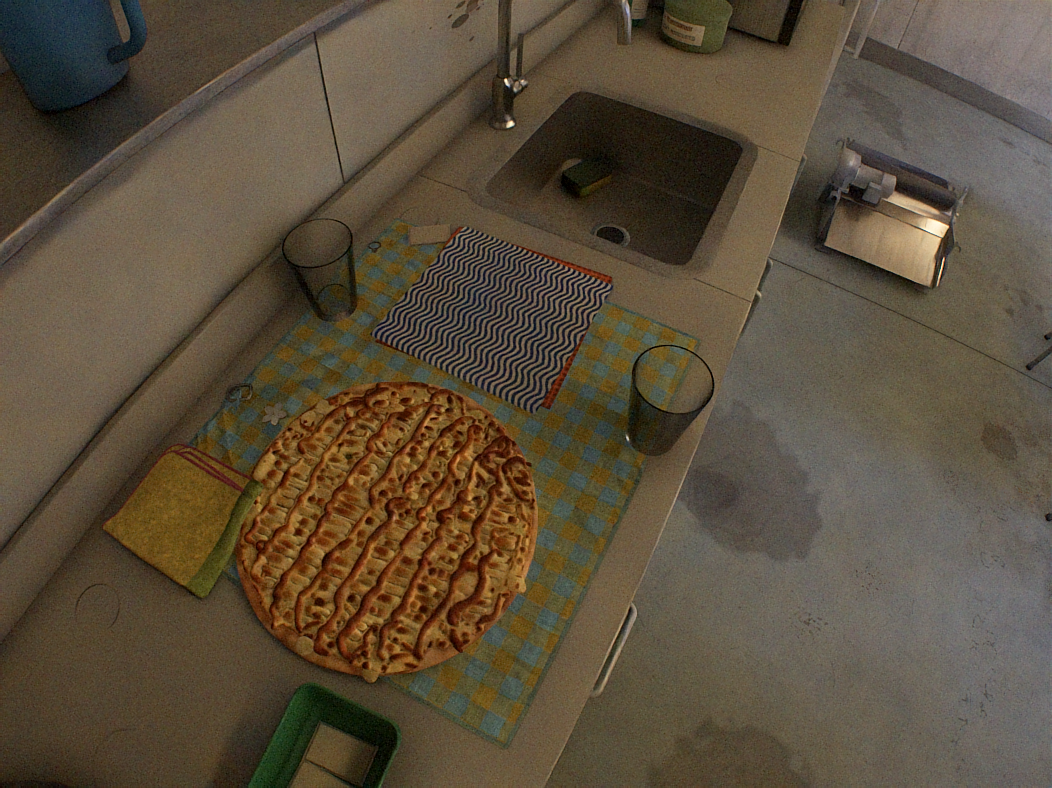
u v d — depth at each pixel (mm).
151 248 602
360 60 781
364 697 560
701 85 1246
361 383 769
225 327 742
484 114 1129
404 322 824
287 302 841
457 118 1057
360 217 921
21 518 550
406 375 779
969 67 3085
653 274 905
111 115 328
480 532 653
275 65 650
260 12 410
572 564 650
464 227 936
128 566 613
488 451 708
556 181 1294
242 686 555
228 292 746
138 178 549
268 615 589
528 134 1095
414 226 938
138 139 319
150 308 634
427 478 688
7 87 357
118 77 347
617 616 621
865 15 3206
